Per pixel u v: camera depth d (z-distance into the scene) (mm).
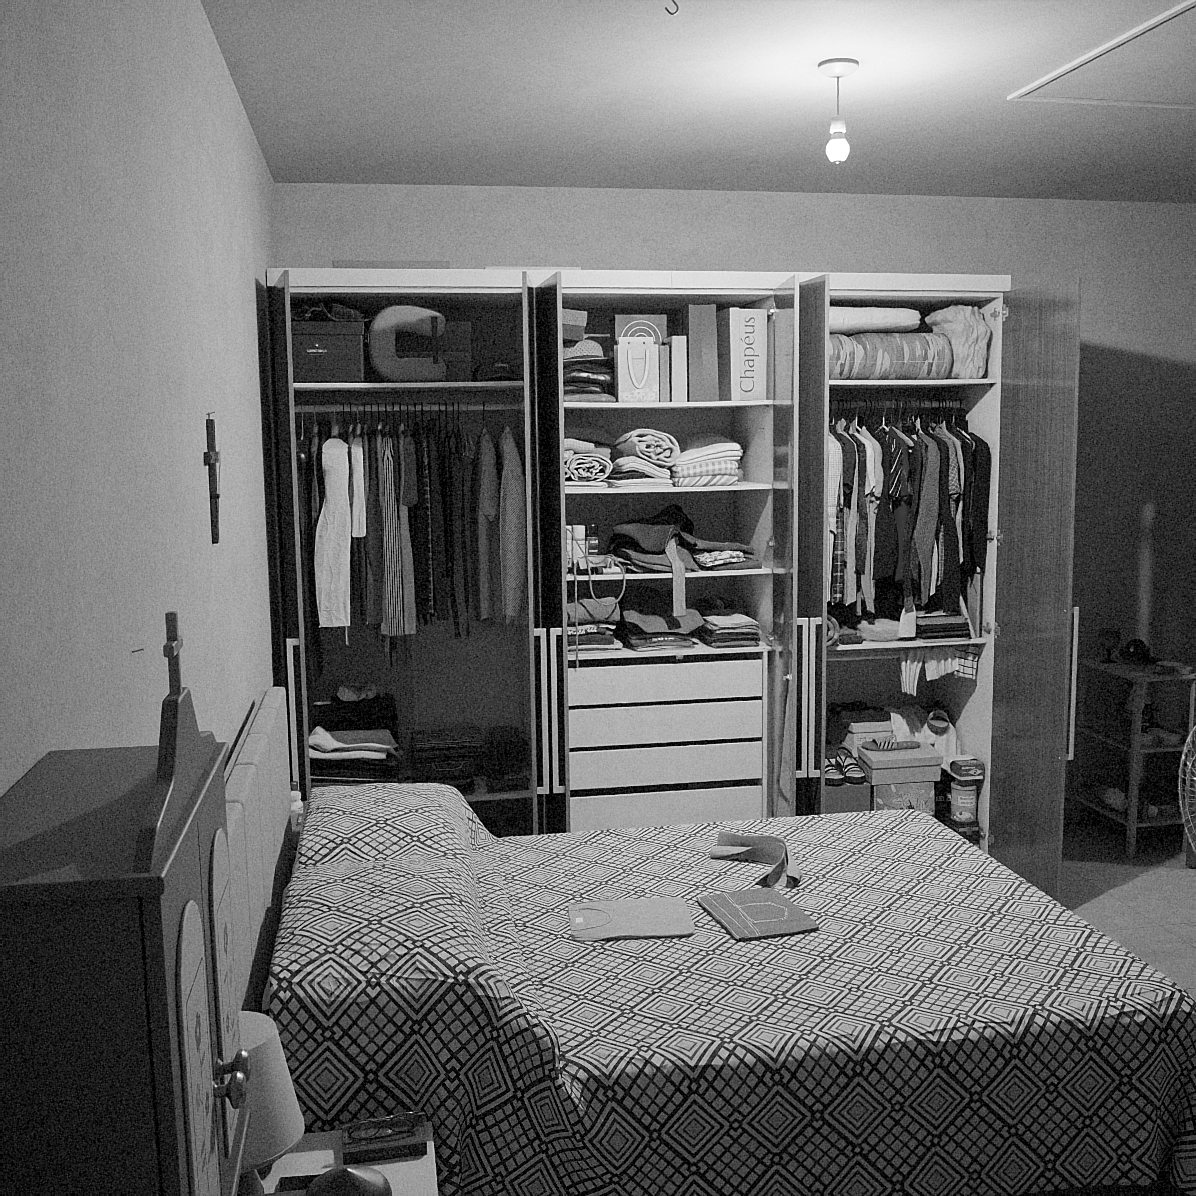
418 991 2246
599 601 4698
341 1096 2199
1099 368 5464
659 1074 2294
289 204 4805
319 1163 2070
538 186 4950
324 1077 2200
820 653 4328
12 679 1219
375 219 4867
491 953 2635
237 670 3088
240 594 3212
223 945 1261
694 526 5216
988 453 4849
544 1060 2263
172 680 1129
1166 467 5579
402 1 2808
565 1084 2249
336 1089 2200
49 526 1377
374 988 2242
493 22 2964
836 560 4832
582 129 4030
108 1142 970
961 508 4879
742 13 2923
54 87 1452
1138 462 5552
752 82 3507
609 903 3058
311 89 3510
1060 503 4462
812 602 4383
